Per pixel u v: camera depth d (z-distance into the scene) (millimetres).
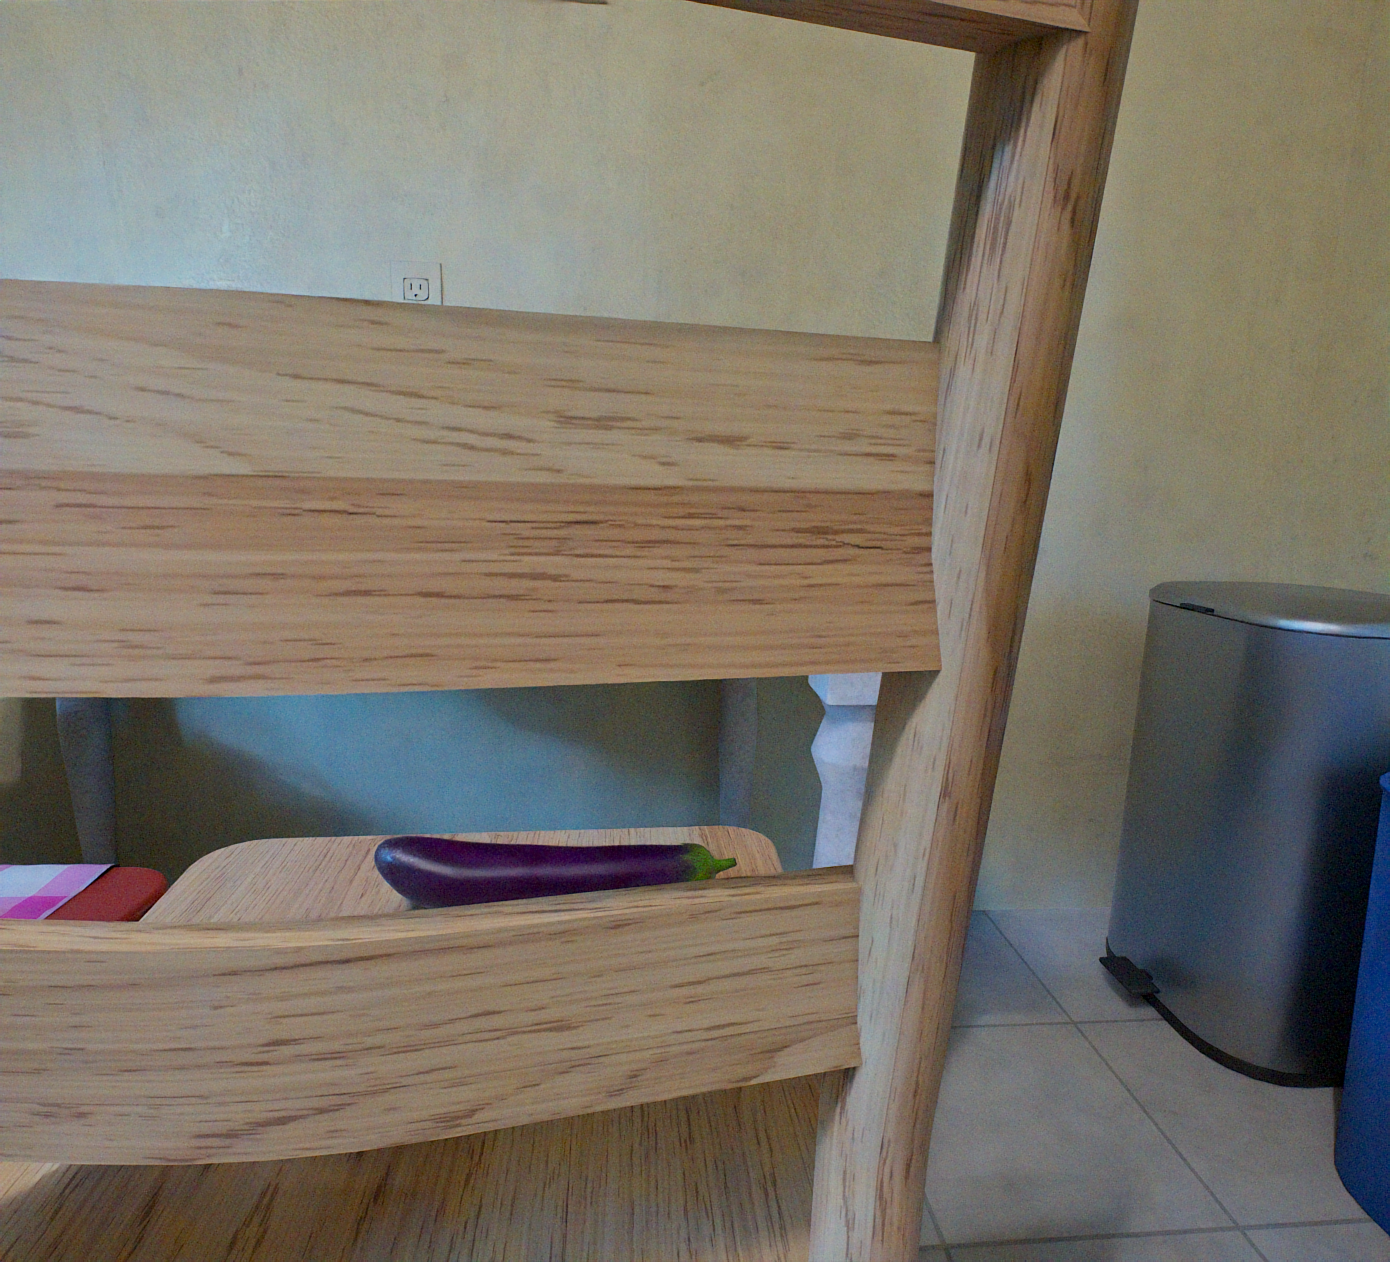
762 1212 303
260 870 552
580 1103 206
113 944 181
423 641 153
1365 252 1172
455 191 1102
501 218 1113
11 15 1021
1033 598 1281
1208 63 1156
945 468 171
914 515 174
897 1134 232
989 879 1367
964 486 170
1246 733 963
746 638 170
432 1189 310
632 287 1144
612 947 200
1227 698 989
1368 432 1164
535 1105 203
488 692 1233
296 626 147
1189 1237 782
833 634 175
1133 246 1194
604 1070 206
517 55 1078
